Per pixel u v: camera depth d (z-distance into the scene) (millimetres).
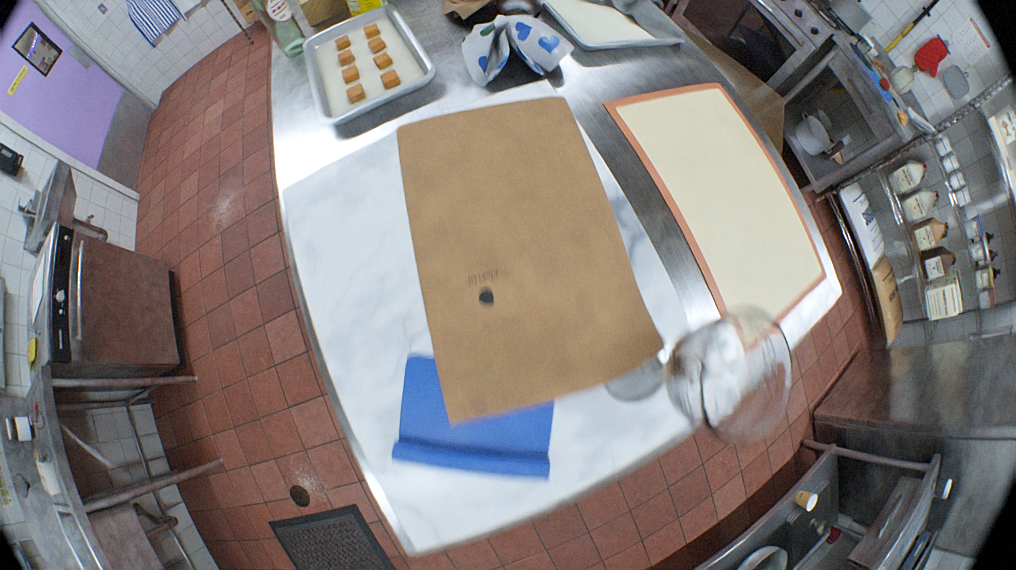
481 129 338
